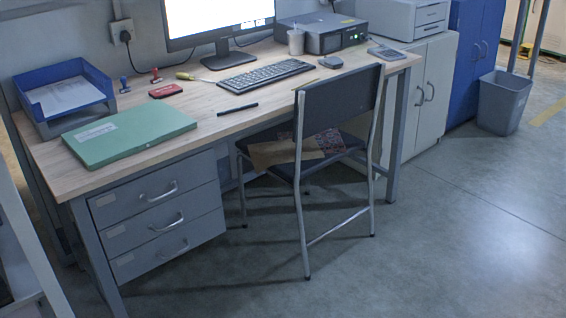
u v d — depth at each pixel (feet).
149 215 4.099
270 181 7.747
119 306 4.263
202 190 4.412
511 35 13.915
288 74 5.197
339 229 6.619
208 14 5.296
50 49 4.766
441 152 8.439
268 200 7.280
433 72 7.423
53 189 3.357
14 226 2.899
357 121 7.473
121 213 3.881
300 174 5.232
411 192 7.359
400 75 5.977
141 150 3.835
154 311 5.347
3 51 4.433
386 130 7.162
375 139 7.298
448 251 6.127
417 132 7.863
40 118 3.913
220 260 6.116
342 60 5.714
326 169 8.028
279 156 5.547
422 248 6.204
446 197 7.209
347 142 5.824
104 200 3.709
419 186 7.499
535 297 5.318
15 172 8.224
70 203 3.491
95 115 4.377
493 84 8.505
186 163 4.147
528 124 9.396
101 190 3.668
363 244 6.323
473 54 8.418
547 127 9.266
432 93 7.424
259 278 5.816
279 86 4.995
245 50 6.188
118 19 5.104
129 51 5.244
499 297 5.361
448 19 7.329
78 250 5.545
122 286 5.702
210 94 4.861
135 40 5.291
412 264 5.944
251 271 5.928
